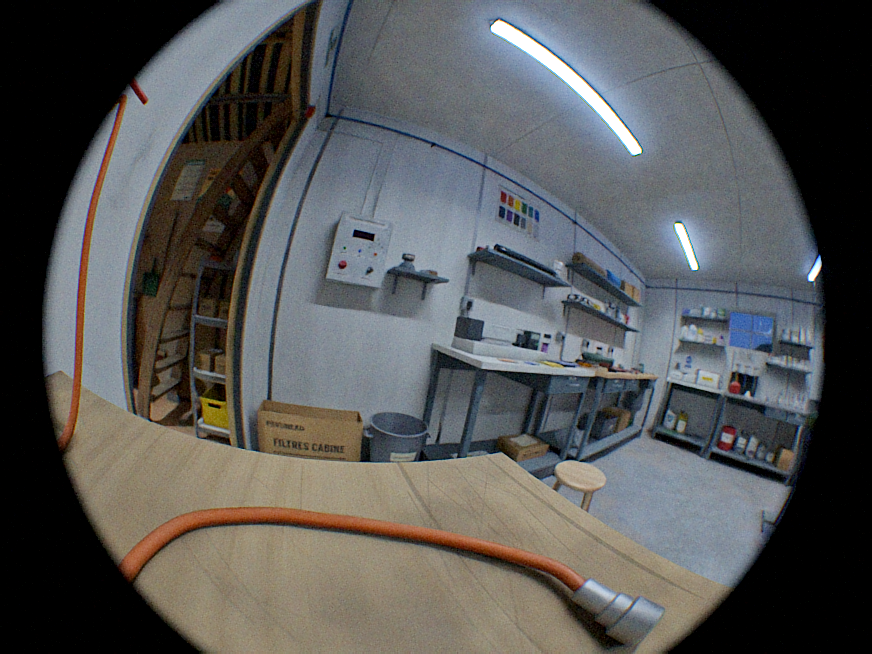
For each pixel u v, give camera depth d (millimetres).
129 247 167
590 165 1423
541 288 2088
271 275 1256
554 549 114
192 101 145
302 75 584
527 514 158
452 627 57
